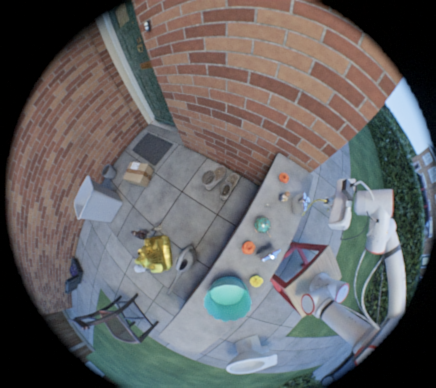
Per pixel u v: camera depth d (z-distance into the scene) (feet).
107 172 3.706
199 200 3.877
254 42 0.634
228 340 2.363
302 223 3.580
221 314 1.209
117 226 3.629
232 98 1.680
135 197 3.948
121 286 2.924
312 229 3.500
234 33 0.577
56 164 1.515
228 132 2.567
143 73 2.321
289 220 1.837
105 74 1.497
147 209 3.815
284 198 1.824
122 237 3.515
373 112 0.404
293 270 3.143
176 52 1.035
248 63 0.970
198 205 3.831
